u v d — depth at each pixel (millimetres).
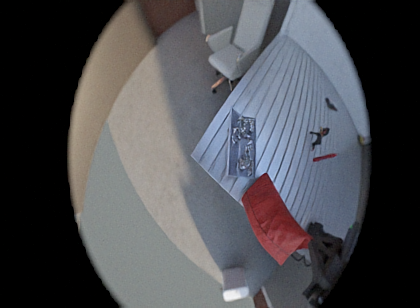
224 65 916
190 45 1636
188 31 1764
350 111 386
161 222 1129
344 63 246
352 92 293
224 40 932
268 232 163
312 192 321
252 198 257
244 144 353
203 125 1326
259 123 367
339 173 331
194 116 1348
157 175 1227
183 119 1344
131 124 1362
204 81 1445
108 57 827
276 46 462
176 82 1459
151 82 1493
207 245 1091
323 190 319
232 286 750
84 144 948
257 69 414
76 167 785
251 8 568
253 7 549
